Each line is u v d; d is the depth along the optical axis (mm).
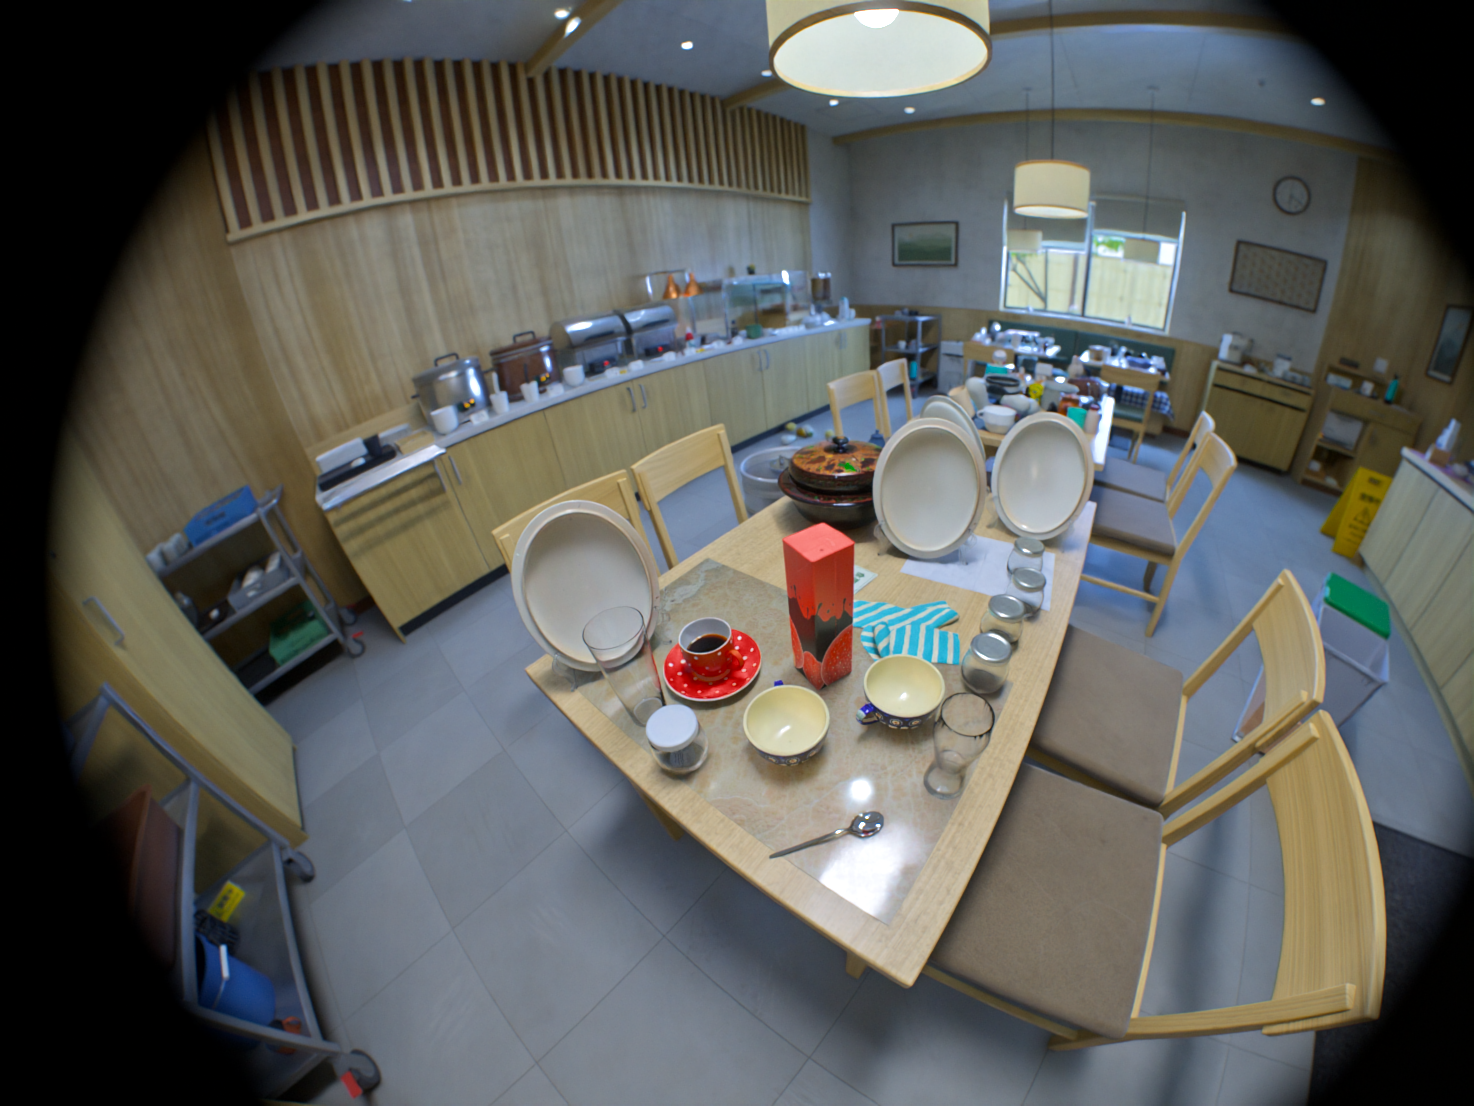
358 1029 594
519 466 2143
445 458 1811
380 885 936
